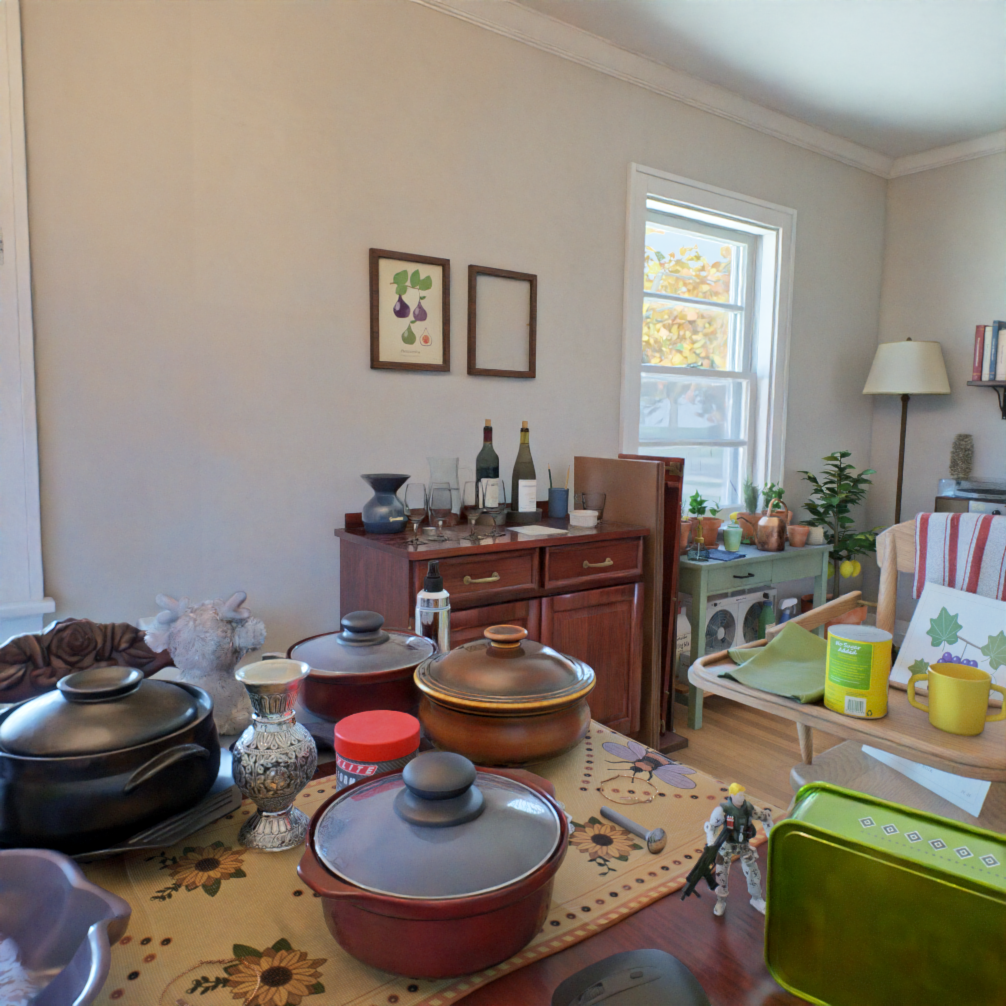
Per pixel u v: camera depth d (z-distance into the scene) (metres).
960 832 0.483
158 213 1.951
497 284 2.574
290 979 0.512
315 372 2.230
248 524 2.154
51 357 1.842
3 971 0.502
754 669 1.143
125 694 0.687
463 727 0.796
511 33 2.506
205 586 2.099
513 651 0.849
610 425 2.932
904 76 2.917
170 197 1.965
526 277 2.603
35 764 0.611
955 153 3.620
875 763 1.292
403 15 2.294
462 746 0.793
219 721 0.887
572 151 2.711
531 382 2.693
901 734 0.904
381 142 2.288
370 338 2.305
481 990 0.507
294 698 0.671
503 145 2.540
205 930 0.559
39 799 0.610
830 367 3.758
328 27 2.165
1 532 1.799
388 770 0.663
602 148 2.790
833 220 3.667
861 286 3.856
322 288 2.220
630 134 2.864
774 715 2.994
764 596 3.339
